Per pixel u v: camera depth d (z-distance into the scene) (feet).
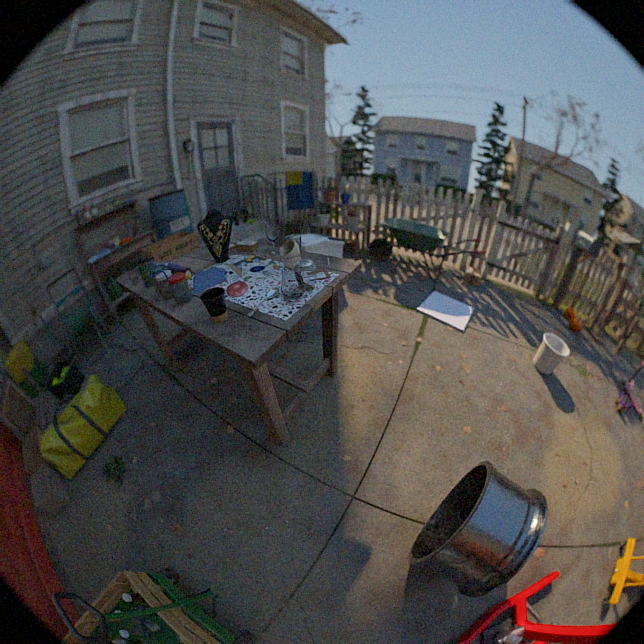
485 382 4.750
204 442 3.748
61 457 2.166
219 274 3.142
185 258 4.103
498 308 7.288
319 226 9.882
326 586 1.938
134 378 4.833
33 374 3.481
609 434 2.685
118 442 3.366
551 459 2.905
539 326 6.433
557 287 7.341
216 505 2.842
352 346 5.851
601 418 3.140
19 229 2.372
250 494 3.076
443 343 5.873
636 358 4.388
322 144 17.037
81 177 4.244
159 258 3.813
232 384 4.896
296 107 12.248
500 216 7.293
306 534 2.611
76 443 2.520
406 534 2.526
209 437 3.844
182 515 2.575
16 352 3.075
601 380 4.096
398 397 4.617
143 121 5.110
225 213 12.050
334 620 1.469
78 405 2.881
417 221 9.583
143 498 2.613
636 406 2.654
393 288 8.191
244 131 10.175
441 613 1.324
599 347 5.306
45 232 3.587
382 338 6.072
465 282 8.736
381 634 1.208
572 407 3.709
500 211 7.172
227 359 5.501
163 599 0.847
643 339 4.309
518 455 3.209
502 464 3.156
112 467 2.878
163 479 3.013
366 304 7.351
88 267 5.833
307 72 10.949
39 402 3.308
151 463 3.203
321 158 17.815
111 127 4.148
